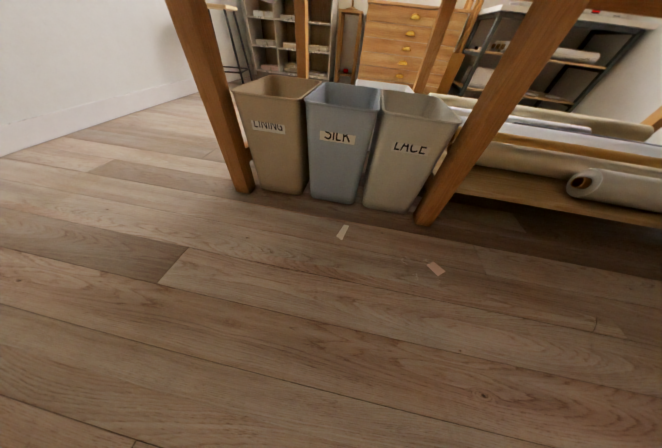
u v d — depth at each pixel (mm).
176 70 1710
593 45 1964
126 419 359
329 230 743
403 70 2054
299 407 392
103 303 498
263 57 2600
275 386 411
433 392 426
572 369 477
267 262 623
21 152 959
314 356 455
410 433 378
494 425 395
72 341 436
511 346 504
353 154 670
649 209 632
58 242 613
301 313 521
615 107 1705
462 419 398
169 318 487
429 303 570
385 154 648
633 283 681
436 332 514
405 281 614
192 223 714
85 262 572
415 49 1915
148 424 358
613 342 531
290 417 380
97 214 708
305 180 887
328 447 357
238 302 528
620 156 777
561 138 877
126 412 366
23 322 453
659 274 722
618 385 460
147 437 346
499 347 500
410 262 668
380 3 1727
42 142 1038
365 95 816
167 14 1543
